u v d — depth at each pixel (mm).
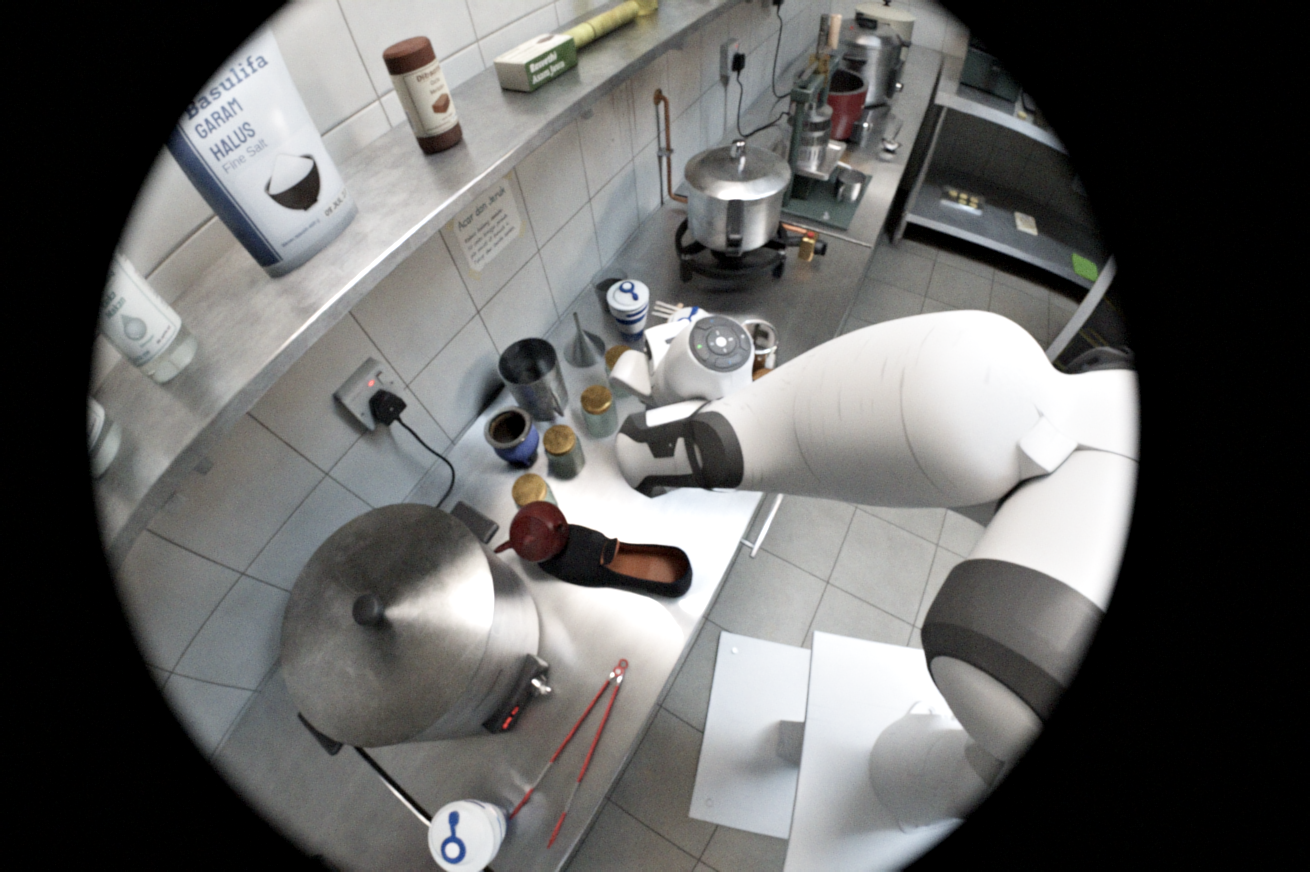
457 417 960
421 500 911
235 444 575
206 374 364
